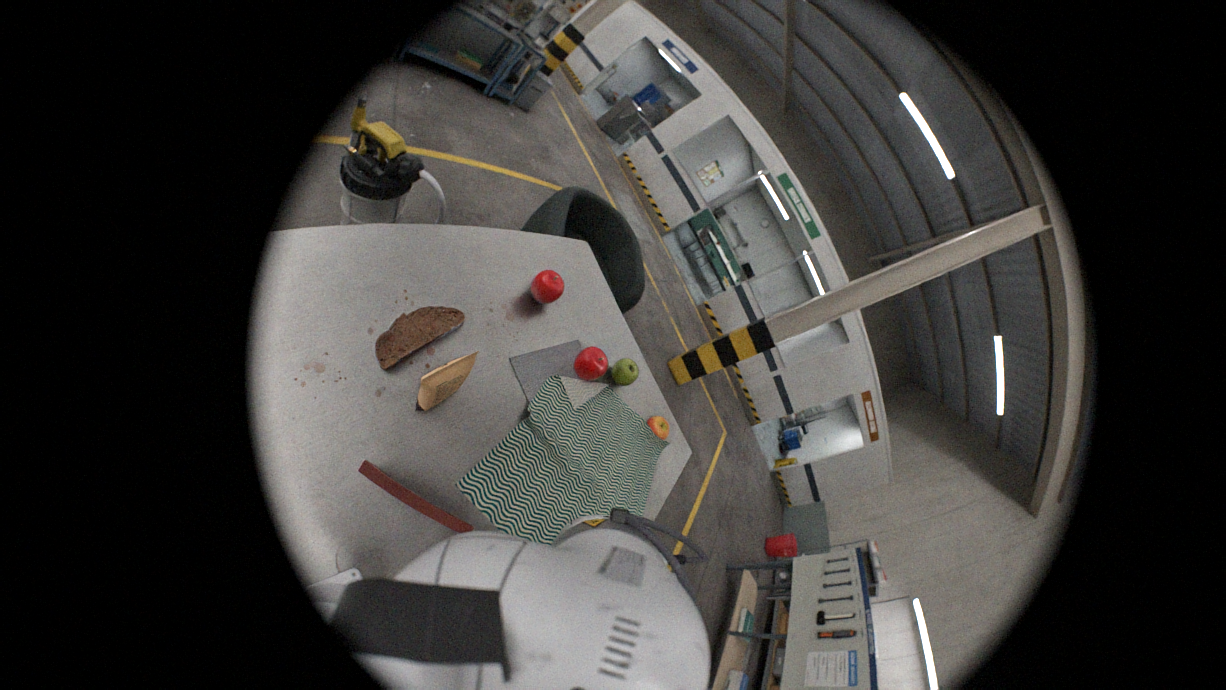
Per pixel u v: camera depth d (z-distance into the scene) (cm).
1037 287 119.4
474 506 28.9
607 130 417.2
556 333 56.7
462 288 37.9
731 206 720.8
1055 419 98.2
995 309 213.7
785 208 490.4
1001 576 105.6
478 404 35.7
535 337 51.0
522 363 45.9
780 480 508.9
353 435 17.0
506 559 6.1
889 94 191.3
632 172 418.2
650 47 441.6
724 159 464.2
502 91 146.6
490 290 43.6
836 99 319.1
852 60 193.7
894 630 162.3
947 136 149.8
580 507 45.2
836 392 406.8
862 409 393.4
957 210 217.5
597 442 55.6
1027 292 138.6
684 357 272.5
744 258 765.5
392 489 16.1
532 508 36.9
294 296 10.9
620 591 6.4
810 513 467.5
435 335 30.8
